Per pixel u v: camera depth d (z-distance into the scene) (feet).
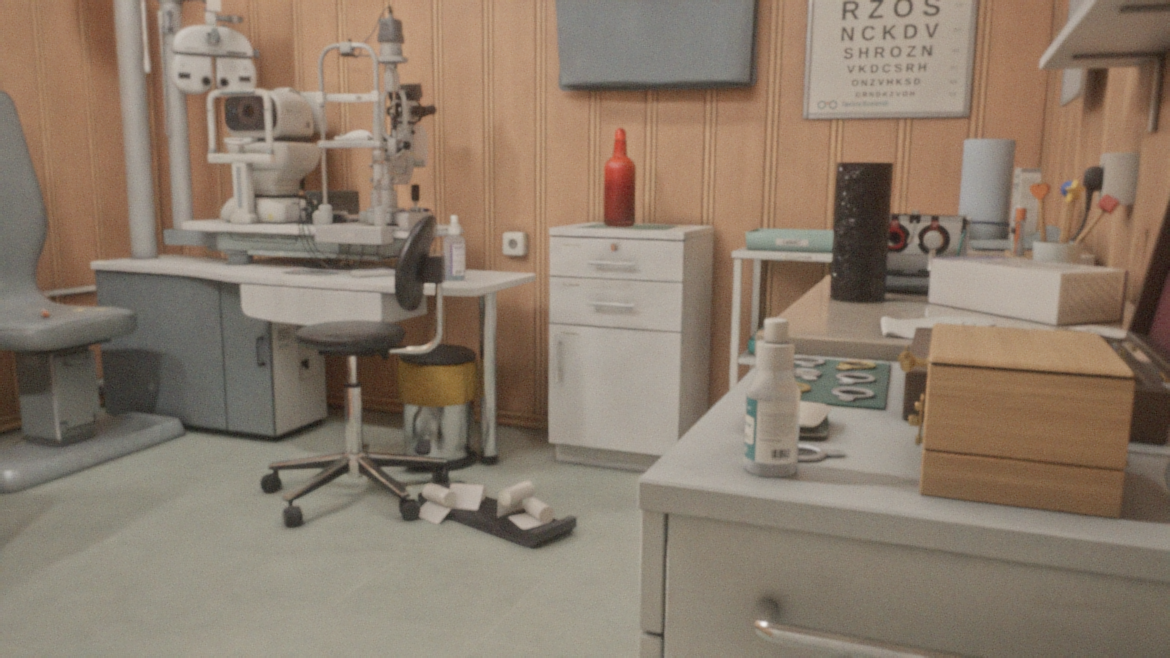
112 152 13.191
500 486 10.065
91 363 10.806
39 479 9.963
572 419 10.580
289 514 8.801
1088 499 1.884
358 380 13.247
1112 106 5.938
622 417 10.361
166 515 9.127
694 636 2.130
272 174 11.725
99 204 13.049
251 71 12.136
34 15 11.938
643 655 2.189
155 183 13.942
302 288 10.419
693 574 2.108
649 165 11.288
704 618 2.115
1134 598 1.794
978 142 7.064
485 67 11.843
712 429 2.501
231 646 6.636
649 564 2.148
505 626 6.968
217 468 10.573
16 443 11.451
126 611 7.144
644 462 10.581
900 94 10.161
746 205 10.949
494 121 11.914
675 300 9.943
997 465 1.935
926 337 3.116
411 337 12.831
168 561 8.060
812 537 1.999
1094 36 4.035
